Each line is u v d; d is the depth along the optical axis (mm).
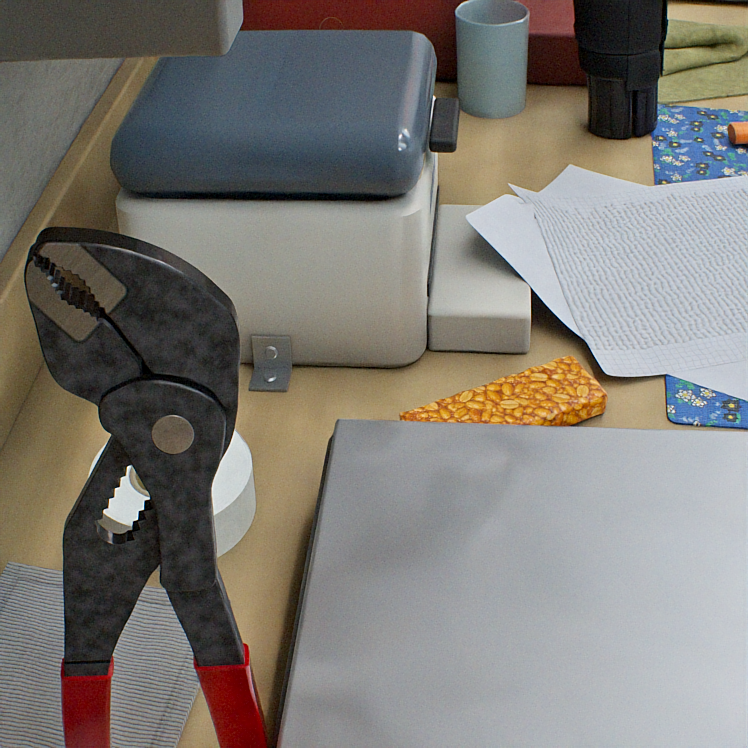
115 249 406
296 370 797
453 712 519
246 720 517
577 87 1116
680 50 1146
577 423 747
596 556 587
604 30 982
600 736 505
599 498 618
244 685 507
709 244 896
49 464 732
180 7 271
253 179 735
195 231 755
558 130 1049
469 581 578
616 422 746
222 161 731
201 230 754
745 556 582
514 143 1032
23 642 619
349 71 787
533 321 831
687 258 881
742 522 600
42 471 727
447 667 538
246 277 768
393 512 616
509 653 543
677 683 525
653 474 630
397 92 760
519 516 610
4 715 582
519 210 877
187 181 740
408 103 752
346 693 529
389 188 731
